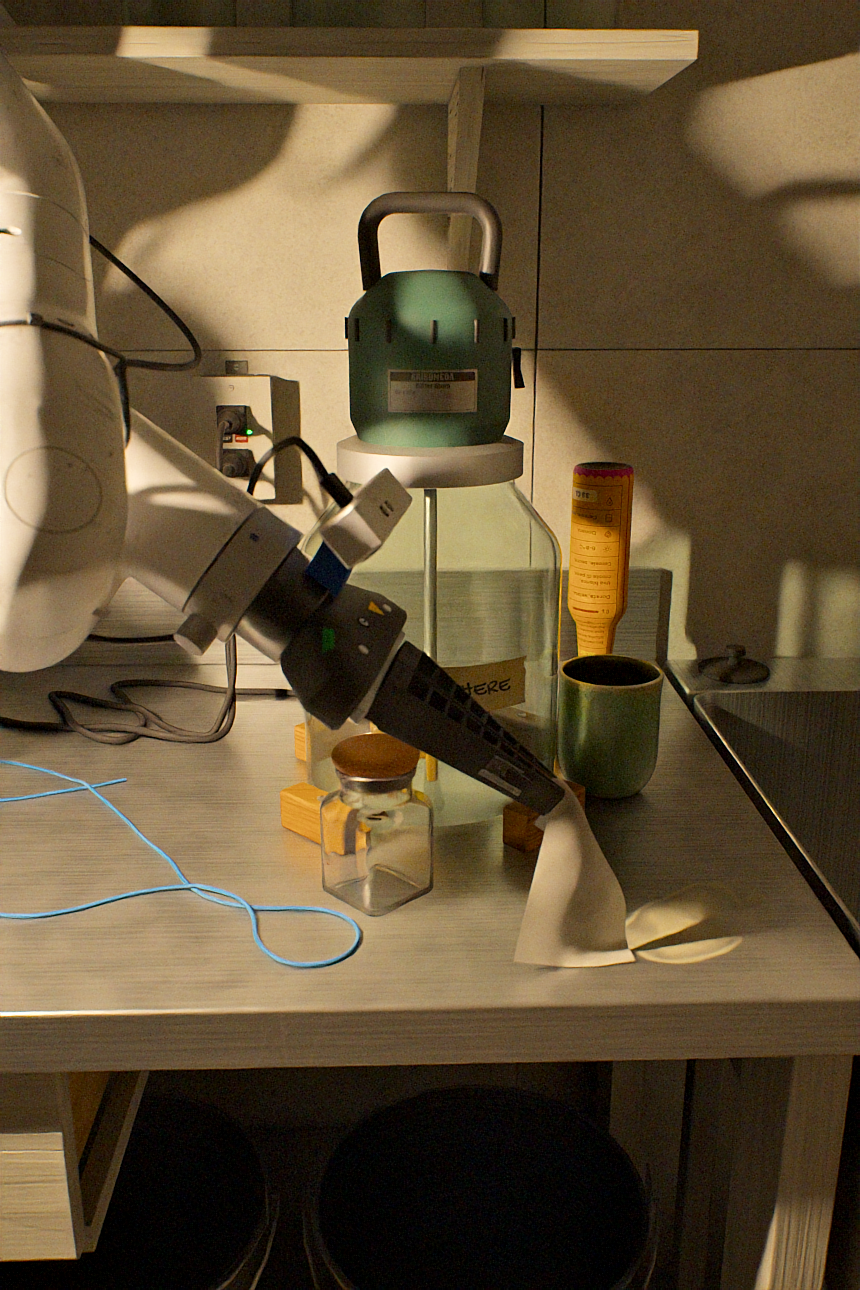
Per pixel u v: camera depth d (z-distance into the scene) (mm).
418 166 1087
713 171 1096
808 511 1200
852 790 1169
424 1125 1110
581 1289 1079
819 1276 752
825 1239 743
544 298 1127
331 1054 653
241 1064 653
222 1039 648
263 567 607
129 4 1037
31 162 641
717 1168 1455
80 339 577
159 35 832
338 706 595
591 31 840
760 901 754
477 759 643
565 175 1093
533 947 675
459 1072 1398
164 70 892
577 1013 650
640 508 1193
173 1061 651
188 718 1066
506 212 1101
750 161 1095
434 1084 1402
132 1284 1132
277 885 774
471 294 771
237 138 1074
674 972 677
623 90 988
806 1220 738
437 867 798
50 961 688
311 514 1184
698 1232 1287
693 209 1106
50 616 554
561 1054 658
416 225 1102
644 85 962
